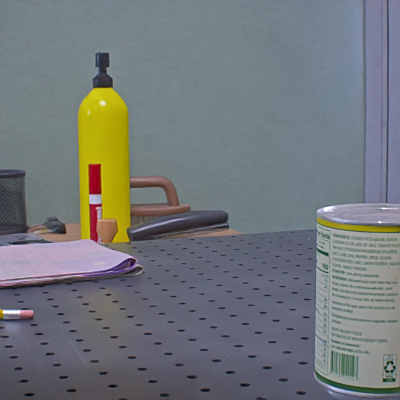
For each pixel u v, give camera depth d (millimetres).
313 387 517
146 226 1177
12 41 1425
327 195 1648
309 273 828
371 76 1641
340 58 1622
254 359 573
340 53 1621
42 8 1434
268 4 1562
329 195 1649
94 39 1469
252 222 1604
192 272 838
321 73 1613
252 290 764
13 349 596
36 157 1462
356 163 1660
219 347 600
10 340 617
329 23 1606
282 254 920
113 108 1241
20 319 673
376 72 1643
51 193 1478
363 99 1648
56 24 1445
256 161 1592
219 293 754
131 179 1396
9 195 1358
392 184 1685
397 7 1642
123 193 1266
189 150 1548
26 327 651
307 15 1590
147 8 1492
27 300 733
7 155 1446
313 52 1602
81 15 1456
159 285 786
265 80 1578
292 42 1586
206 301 727
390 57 1650
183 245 976
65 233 1390
